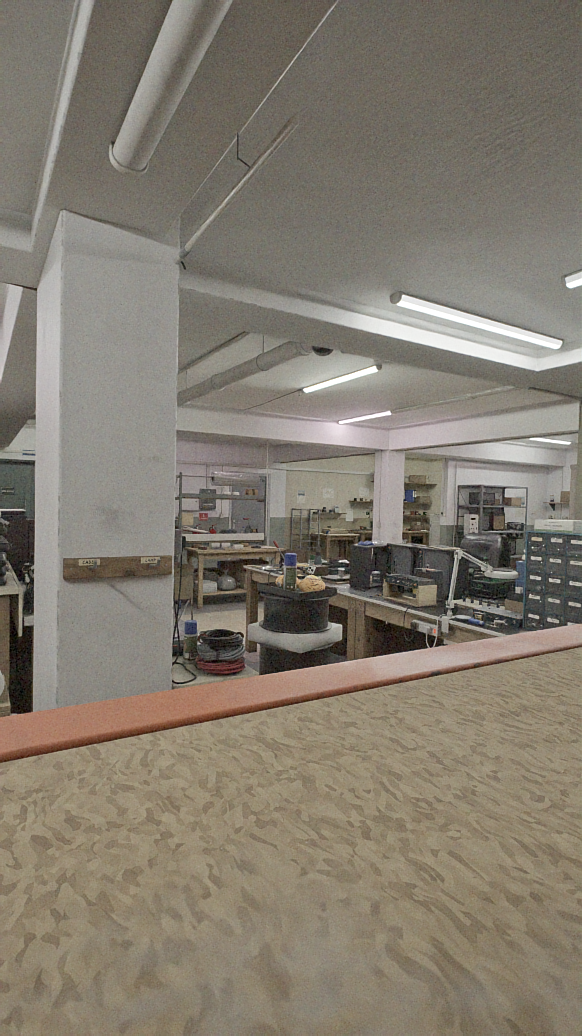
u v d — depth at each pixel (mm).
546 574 2728
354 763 141
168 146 1228
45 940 82
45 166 1416
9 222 1745
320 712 175
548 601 2708
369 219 1748
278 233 1854
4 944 81
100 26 920
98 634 1602
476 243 1889
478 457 9399
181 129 1171
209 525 10908
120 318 1597
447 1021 71
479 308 2507
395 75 1159
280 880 97
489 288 2275
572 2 982
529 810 121
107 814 115
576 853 106
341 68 1144
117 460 1609
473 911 90
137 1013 71
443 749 150
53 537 1608
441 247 1925
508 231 1802
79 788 125
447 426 7320
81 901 90
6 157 1475
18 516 4270
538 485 10878
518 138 1347
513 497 9803
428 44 1079
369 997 74
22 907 89
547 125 1299
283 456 11195
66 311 1520
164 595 1700
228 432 6961
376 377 5103
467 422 7024
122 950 81
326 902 92
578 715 178
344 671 215
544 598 2727
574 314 2554
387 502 8381
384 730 162
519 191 1572
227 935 84
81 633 1577
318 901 92
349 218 1745
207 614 6946
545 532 2720
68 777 130
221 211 1353
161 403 1670
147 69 976
